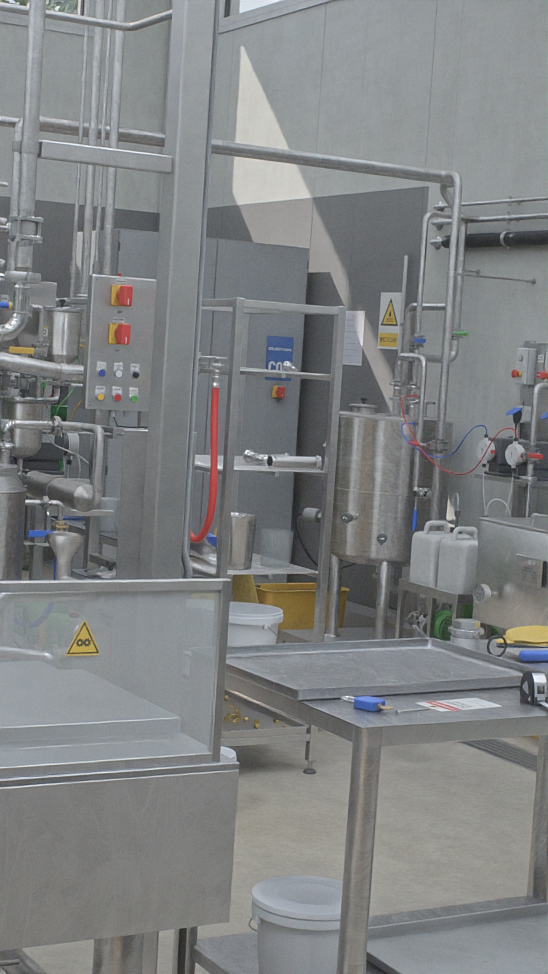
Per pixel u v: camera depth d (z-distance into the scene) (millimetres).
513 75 7975
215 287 9214
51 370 5490
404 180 8776
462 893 4673
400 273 8796
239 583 8689
